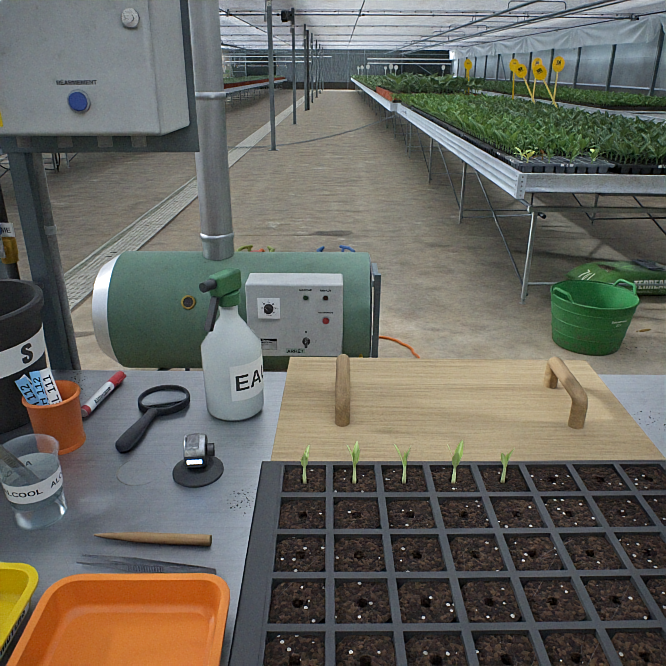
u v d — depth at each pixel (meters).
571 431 0.844
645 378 1.070
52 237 1.008
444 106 6.686
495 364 1.037
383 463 0.739
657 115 8.028
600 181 3.137
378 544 0.618
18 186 0.965
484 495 0.684
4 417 0.891
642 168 3.262
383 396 0.934
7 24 0.711
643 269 3.906
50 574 0.648
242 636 0.511
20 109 0.751
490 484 0.708
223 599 0.577
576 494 0.685
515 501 0.680
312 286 2.048
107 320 2.159
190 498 0.767
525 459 0.783
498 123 4.568
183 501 0.762
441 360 1.050
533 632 0.515
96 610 0.601
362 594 0.559
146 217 5.918
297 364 1.035
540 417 0.879
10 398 0.888
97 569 0.656
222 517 0.735
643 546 0.614
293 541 0.621
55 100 0.747
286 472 0.729
